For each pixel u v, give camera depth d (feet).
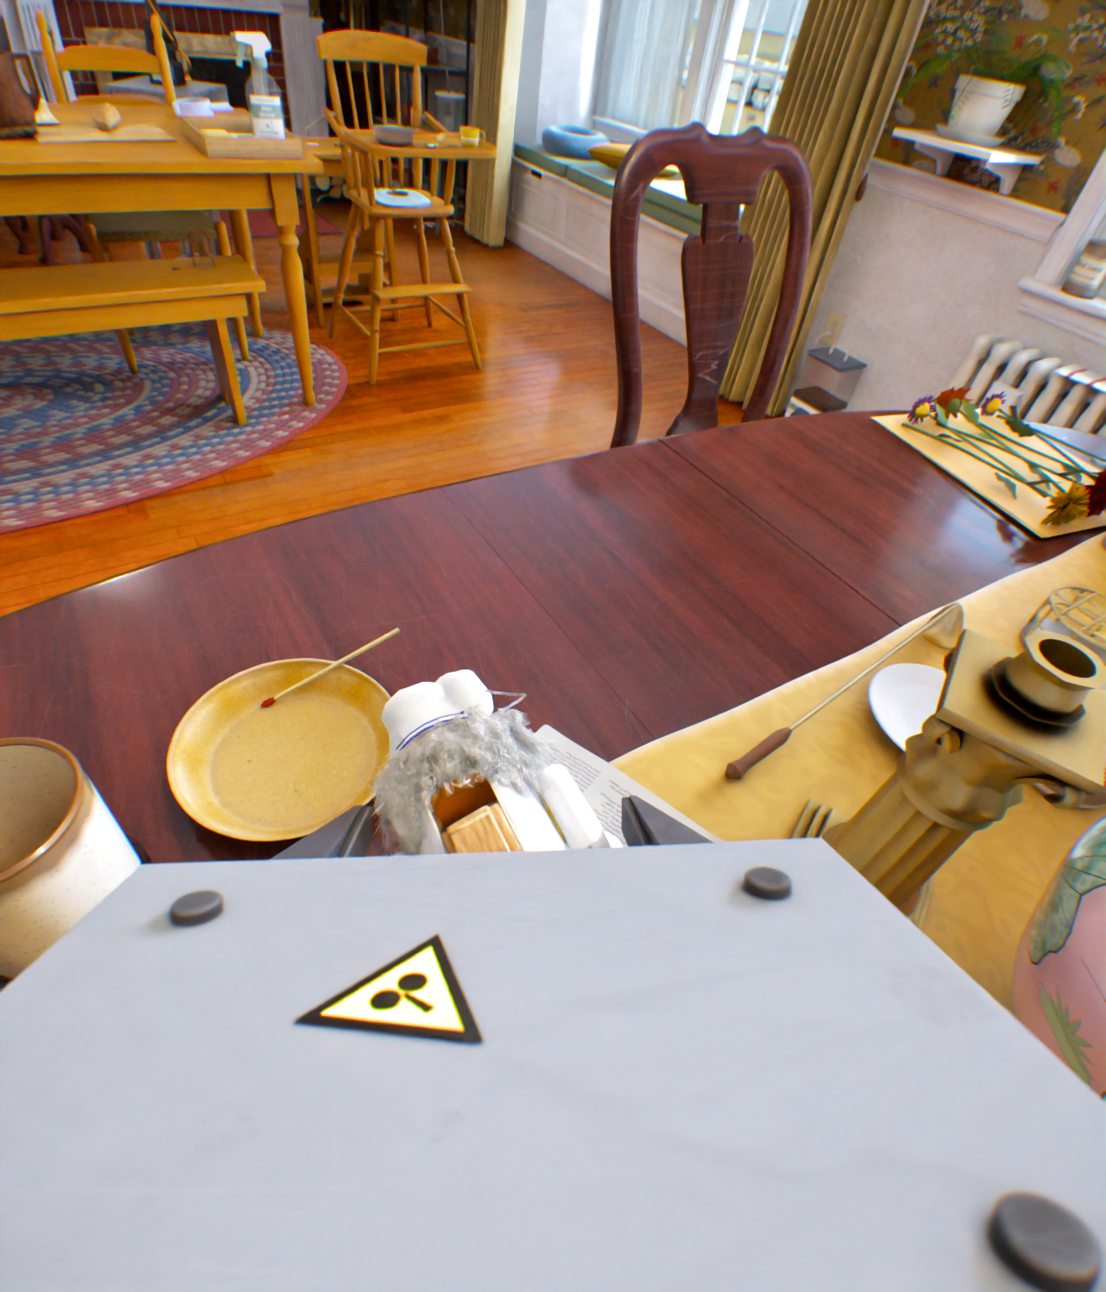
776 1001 0.218
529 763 0.556
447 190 7.698
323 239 12.318
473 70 12.877
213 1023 0.209
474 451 7.451
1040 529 2.621
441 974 0.232
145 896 0.286
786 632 2.021
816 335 8.548
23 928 0.983
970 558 2.441
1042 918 1.034
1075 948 0.919
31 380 7.435
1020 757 0.926
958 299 7.019
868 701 1.840
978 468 2.954
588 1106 0.177
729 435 2.903
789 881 0.284
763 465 2.747
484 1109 0.177
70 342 8.198
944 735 1.055
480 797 0.574
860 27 6.411
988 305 6.800
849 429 3.104
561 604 1.988
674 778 1.580
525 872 0.306
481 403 8.296
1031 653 0.922
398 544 2.095
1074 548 2.567
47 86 11.638
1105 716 0.982
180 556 1.939
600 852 0.326
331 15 13.920
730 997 0.220
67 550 5.556
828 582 2.228
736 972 0.233
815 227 7.641
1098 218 5.911
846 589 2.212
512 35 10.849
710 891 0.288
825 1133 0.168
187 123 5.945
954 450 3.061
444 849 0.501
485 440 7.654
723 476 2.641
